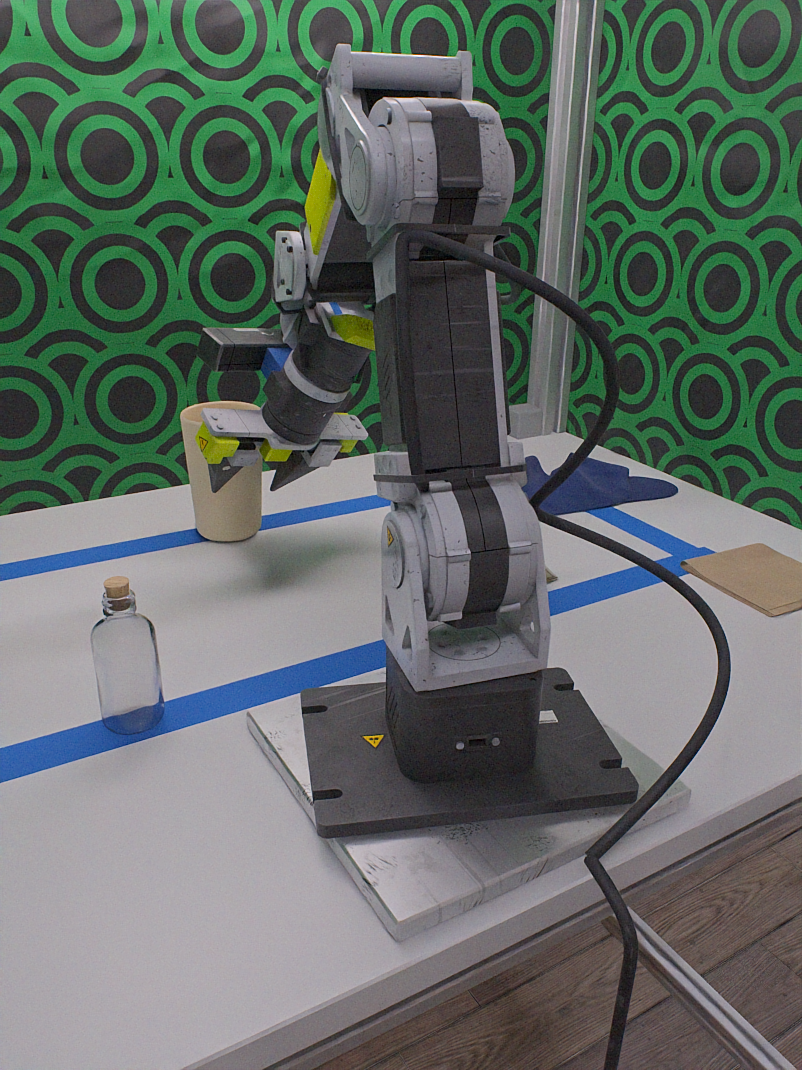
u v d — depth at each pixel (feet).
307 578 2.506
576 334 3.676
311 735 1.719
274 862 1.508
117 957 1.321
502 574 1.492
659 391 3.334
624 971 1.352
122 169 2.695
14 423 2.800
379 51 2.967
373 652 2.145
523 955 1.534
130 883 1.456
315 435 2.444
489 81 3.213
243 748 1.794
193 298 2.950
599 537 1.630
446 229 1.424
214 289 2.975
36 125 2.534
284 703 1.867
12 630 2.206
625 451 3.555
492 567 1.481
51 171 2.597
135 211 2.758
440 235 1.480
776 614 2.337
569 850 1.500
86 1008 1.239
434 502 1.480
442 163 1.392
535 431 3.769
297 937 1.364
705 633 2.259
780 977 4.505
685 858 1.726
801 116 2.618
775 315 2.833
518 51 3.228
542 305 3.642
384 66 1.564
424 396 1.519
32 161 2.562
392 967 1.317
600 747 1.700
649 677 2.065
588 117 3.332
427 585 1.515
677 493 3.188
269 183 2.941
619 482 3.223
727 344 3.019
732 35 2.766
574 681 2.044
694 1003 3.601
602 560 2.653
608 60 3.234
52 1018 1.223
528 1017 4.282
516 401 3.817
